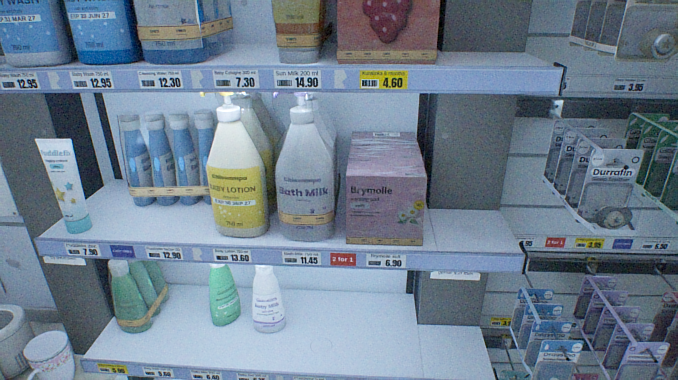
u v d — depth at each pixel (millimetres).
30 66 599
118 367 825
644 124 672
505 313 1008
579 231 901
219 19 651
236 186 664
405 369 807
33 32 578
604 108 752
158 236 715
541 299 835
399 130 845
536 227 904
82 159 875
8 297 1120
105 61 596
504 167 752
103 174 936
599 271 898
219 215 695
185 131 771
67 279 938
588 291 870
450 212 779
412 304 971
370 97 821
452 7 648
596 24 577
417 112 827
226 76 565
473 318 902
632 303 971
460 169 760
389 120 838
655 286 947
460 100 708
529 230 908
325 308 962
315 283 1021
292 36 561
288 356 838
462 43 669
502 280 968
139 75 572
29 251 1046
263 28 780
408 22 544
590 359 1052
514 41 662
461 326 906
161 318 936
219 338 882
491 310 1007
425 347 855
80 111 865
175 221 760
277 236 712
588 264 889
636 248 903
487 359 824
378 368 810
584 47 591
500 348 1006
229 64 586
